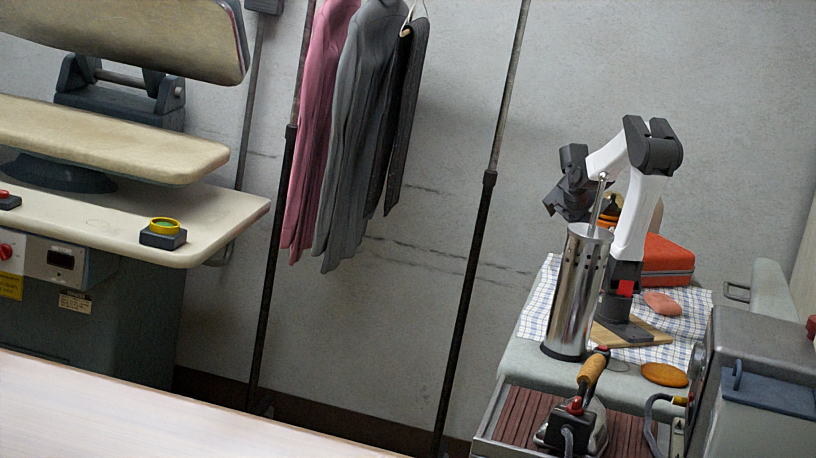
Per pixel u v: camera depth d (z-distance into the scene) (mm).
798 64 3404
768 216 3525
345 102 3129
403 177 3716
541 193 3643
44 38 3517
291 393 3976
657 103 3508
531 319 2672
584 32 3499
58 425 161
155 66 3480
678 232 3589
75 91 3694
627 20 3467
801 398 1969
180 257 3043
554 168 3616
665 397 2296
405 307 3821
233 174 3826
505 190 3663
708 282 3608
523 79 3568
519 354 2482
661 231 3599
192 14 3238
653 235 3152
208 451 161
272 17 3674
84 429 161
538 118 3588
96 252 3130
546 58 3540
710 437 1983
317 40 3100
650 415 2271
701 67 3458
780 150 3472
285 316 3912
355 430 3959
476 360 3818
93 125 3421
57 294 3361
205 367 4016
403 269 3791
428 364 3854
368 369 3900
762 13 3389
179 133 3500
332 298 3863
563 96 3557
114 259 3253
